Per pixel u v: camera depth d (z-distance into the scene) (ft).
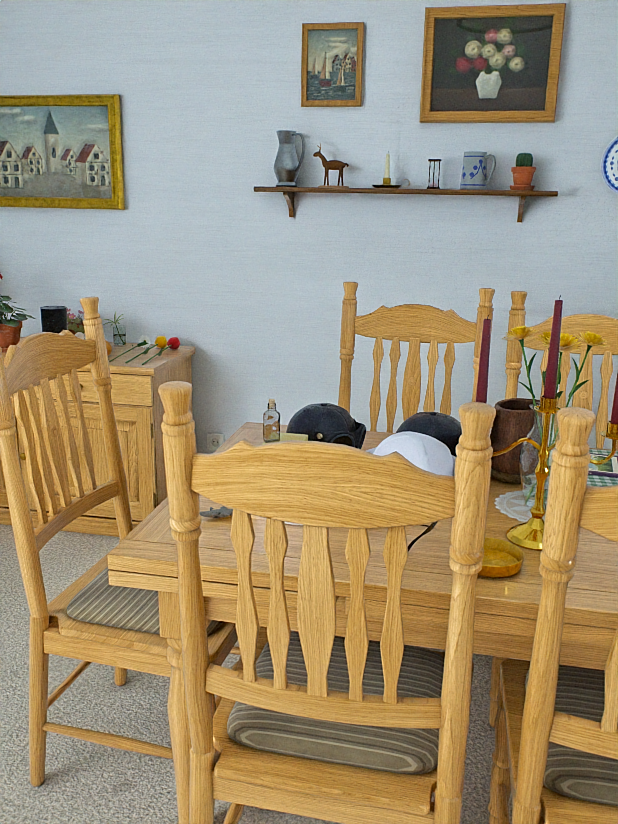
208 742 4.390
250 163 10.595
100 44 10.602
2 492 10.912
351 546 3.627
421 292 10.565
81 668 6.646
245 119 10.461
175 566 4.622
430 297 10.557
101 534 10.824
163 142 10.765
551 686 3.769
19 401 5.768
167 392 3.594
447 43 9.632
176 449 3.694
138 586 4.711
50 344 6.174
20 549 5.653
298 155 10.438
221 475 3.678
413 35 9.780
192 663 4.161
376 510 3.511
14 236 11.575
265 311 11.080
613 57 9.393
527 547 4.862
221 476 3.679
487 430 3.352
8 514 11.055
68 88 10.846
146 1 10.336
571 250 10.041
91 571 6.618
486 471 3.411
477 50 9.583
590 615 4.172
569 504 3.390
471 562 3.562
